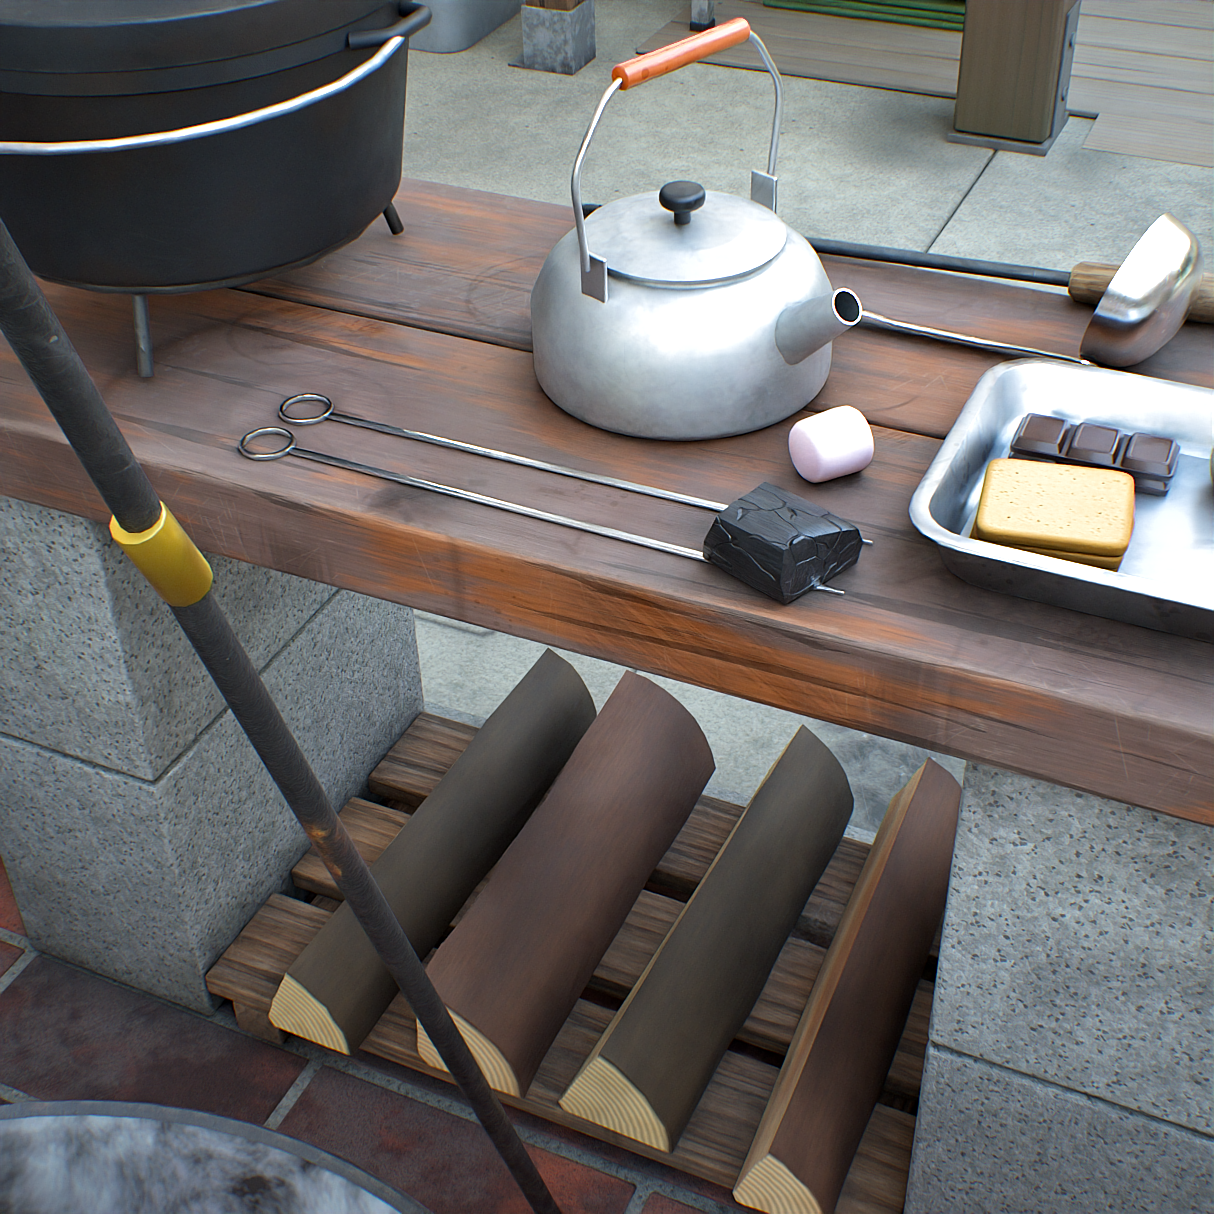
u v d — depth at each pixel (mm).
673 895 1215
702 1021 1025
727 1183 995
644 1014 1001
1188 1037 776
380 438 830
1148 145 2229
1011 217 2081
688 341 790
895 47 2507
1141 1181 844
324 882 1173
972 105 2222
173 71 766
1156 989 767
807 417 837
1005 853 759
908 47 2506
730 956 1058
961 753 712
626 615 748
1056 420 797
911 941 1078
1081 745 684
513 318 921
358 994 1059
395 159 901
